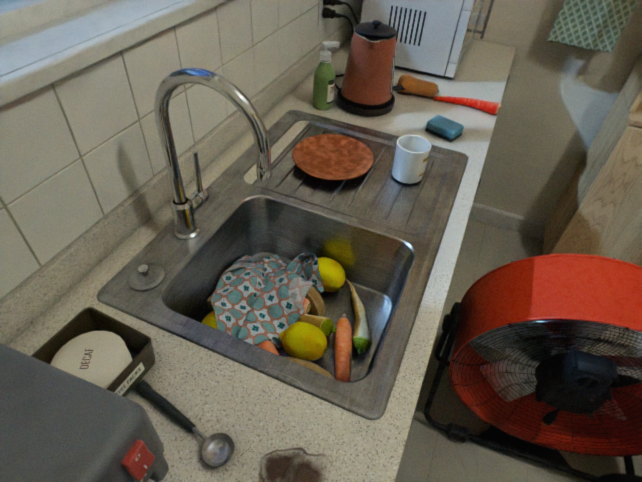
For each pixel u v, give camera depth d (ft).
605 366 3.547
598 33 5.139
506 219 7.546
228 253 3.213
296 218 3.262
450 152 3.816
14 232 2.146
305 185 3.408
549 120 6.282
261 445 1.969
